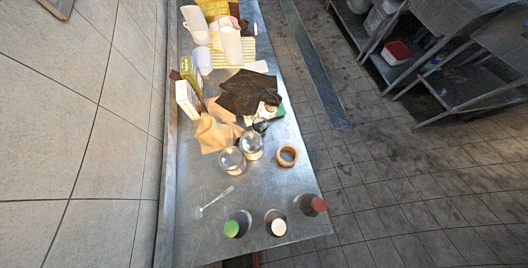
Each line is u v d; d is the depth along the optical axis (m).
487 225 1.388
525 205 1.448
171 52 0.958
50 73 0.389
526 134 1.684
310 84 2.003
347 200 1.454
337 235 1.349
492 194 1.476
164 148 0.702
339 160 1.603
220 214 0.664
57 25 0.432
